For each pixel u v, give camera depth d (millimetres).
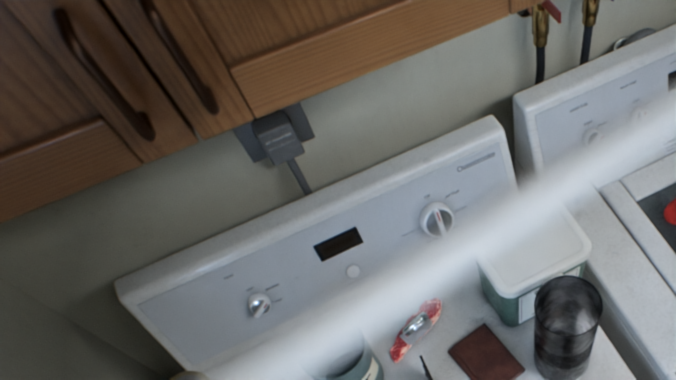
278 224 942
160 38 443
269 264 965
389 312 76
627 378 1023
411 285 76
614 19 1161
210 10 483
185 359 1000
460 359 1027
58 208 898
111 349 1185
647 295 1082
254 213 1102
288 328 73
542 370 996
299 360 72
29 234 909
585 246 950
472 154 1013
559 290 905
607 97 1088
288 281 999
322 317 73
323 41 546
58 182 528
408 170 982
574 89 1049
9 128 479
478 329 1041
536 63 1094
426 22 584
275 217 948
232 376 69
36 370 909
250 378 70
